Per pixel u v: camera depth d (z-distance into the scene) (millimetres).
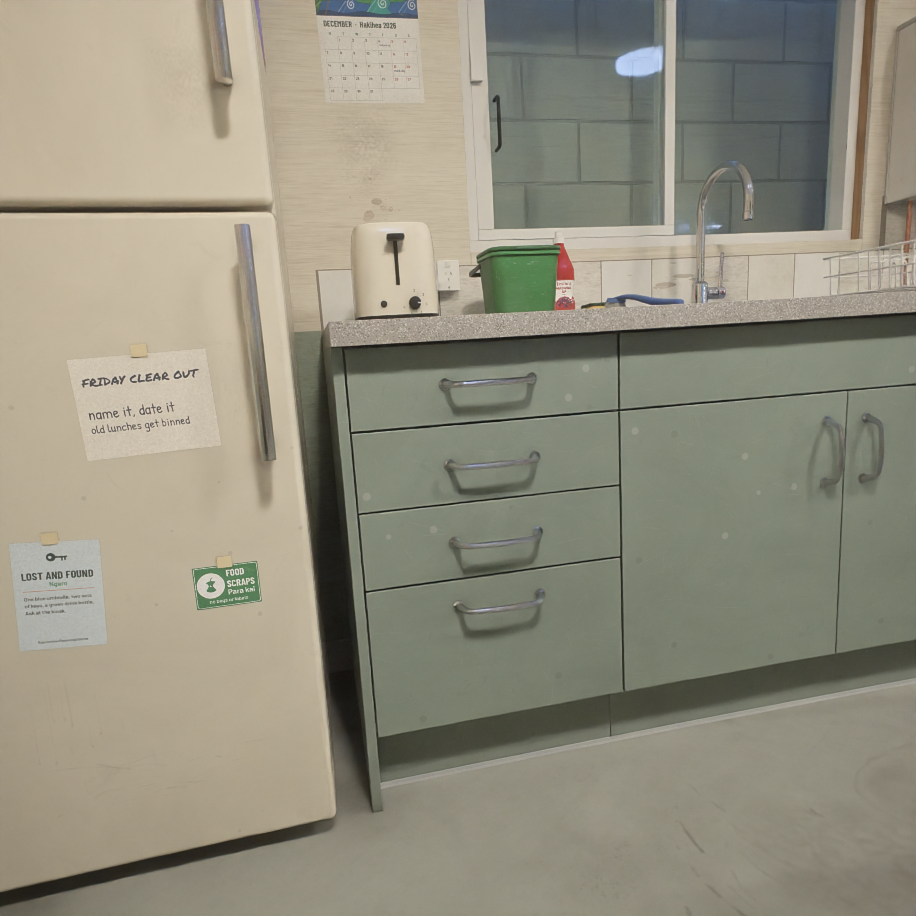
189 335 963
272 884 1065
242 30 915
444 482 1138
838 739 1350
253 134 939
